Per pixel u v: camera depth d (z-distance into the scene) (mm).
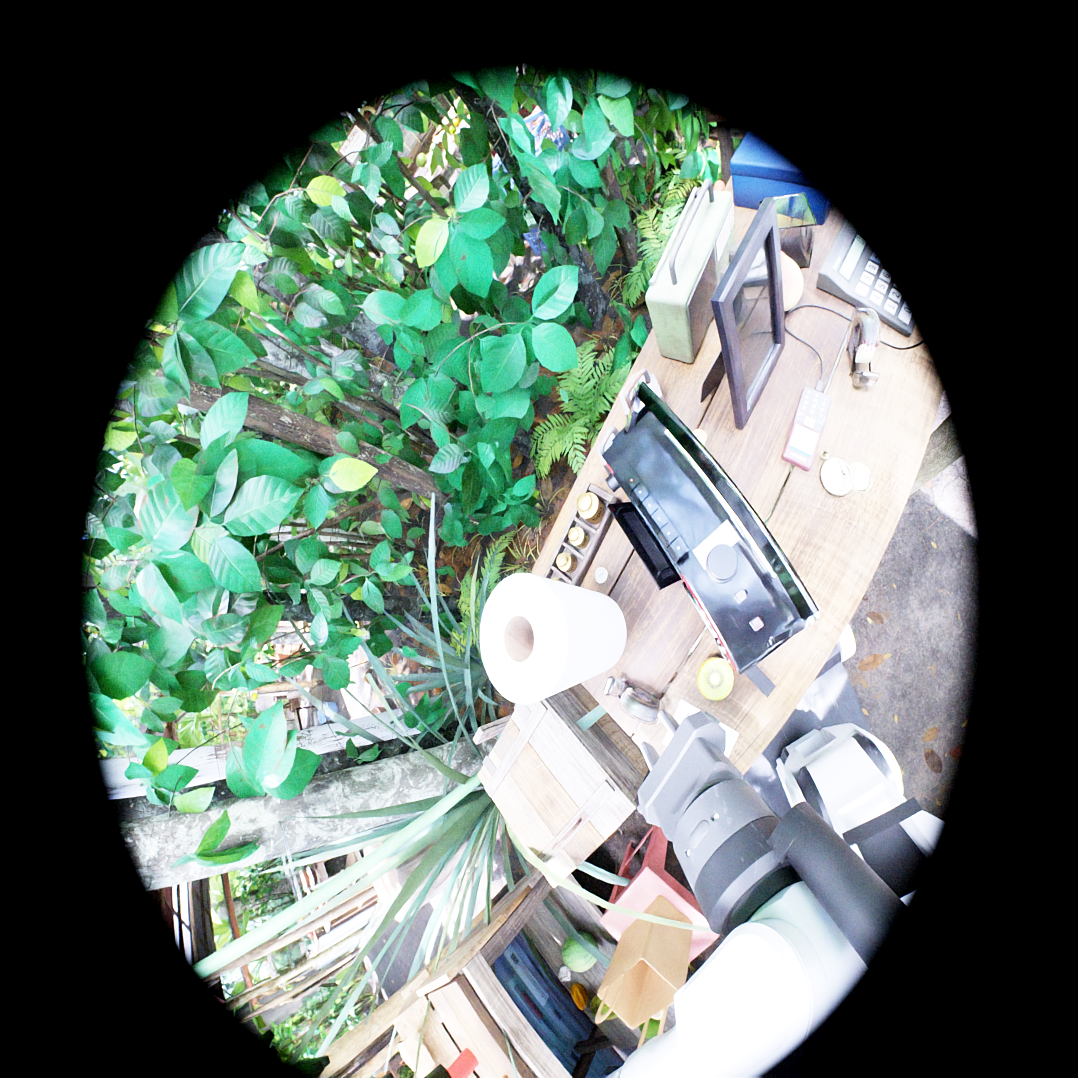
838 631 278
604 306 1262
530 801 799
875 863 206
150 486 359
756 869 131
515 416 893
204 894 2374
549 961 958
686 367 404
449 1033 567
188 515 387
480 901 1697
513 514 1272
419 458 1179
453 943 903
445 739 1460
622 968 539
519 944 1315
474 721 1412
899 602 597
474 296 791
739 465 361
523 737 809
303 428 672
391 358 822
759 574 250
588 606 345
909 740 542
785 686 318
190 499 332
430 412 829
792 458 306
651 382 389
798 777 405
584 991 838
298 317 506
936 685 495
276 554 848
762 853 134
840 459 266
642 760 807
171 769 490
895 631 604
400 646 2146
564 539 513
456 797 973
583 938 778
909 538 571
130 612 403
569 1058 865
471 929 1175
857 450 257
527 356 764
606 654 386
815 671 295
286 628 3909
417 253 534
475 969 540
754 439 346
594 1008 732
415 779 1048
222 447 393
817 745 534
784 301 272
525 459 1592
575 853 702
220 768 761
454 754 1236
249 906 3251
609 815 655
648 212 952
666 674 421
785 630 221
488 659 334
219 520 444
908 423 205
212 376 372
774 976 77
